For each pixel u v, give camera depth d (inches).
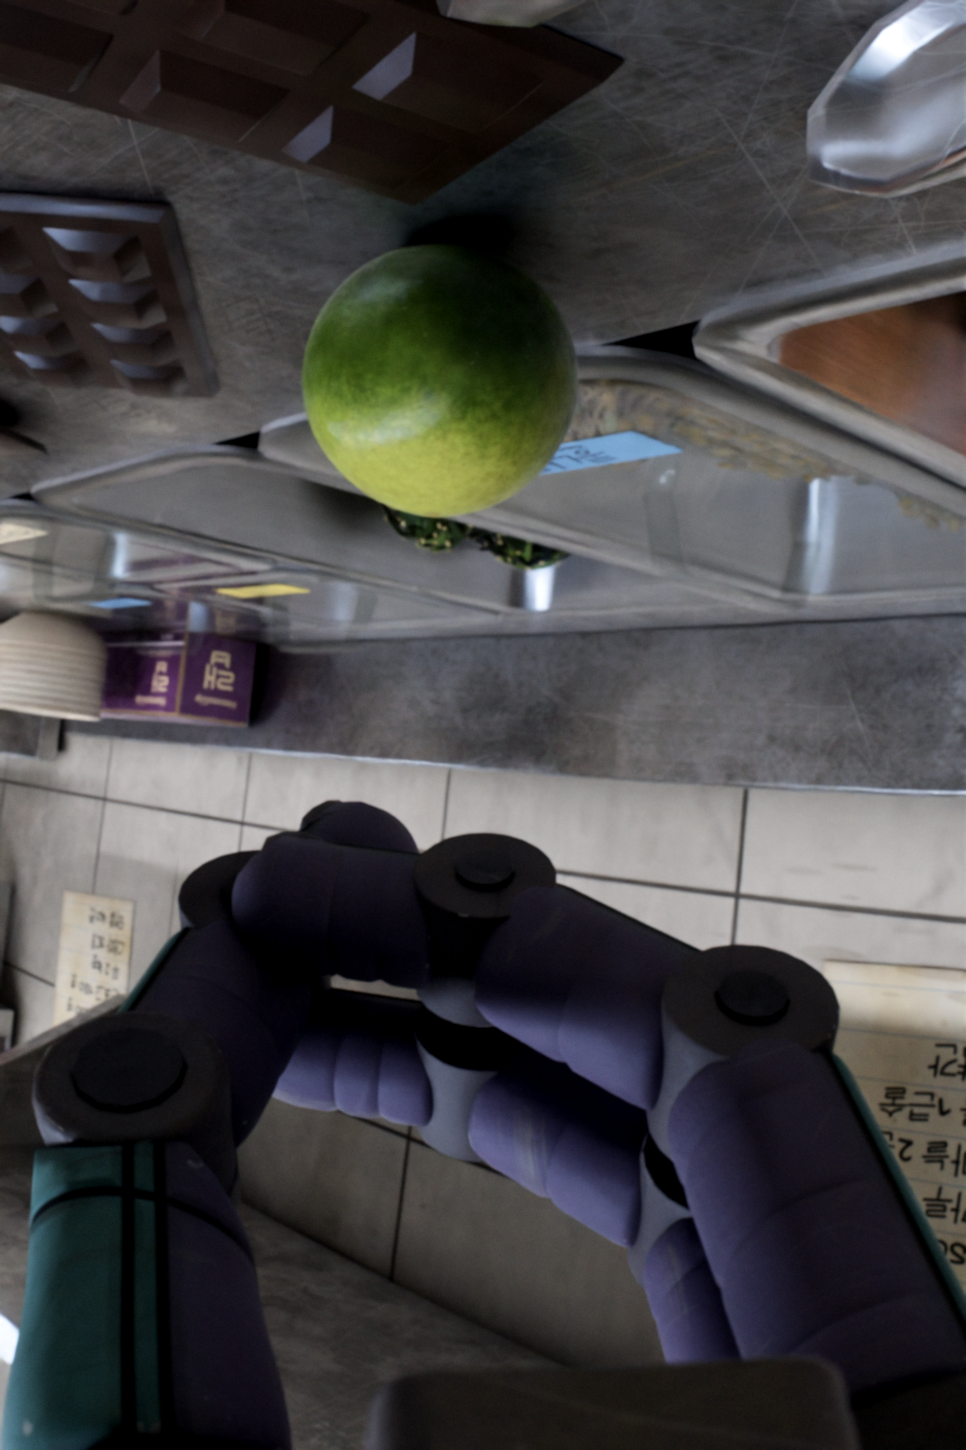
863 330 13.32
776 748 27.52
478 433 10.01
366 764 39.84
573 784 33.13
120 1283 2.79
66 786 55.21
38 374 15.02
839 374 13.07
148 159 10.03
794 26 7.23
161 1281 2.80
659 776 29.89
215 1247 2.98
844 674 26.56
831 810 27.07
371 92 8.20
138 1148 3.20
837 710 26.51
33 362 14.79
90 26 7.92
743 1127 2.88
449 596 28.83
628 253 10.69
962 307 14.52
